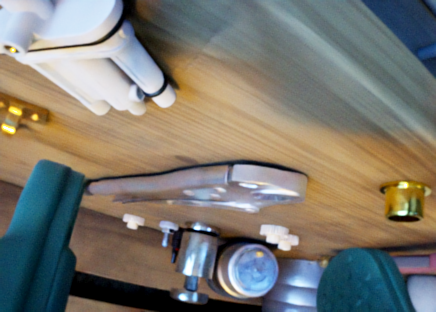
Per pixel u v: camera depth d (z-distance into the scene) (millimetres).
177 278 654
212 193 258
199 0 109
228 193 250
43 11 107
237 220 424
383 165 198
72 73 144
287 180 224
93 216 588
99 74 137
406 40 250
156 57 143
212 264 481
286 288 662
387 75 143
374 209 281
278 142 197
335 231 385
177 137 219
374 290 90
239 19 114
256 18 112
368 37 139
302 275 658
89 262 569
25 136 279
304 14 116
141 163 283
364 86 134
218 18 115
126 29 113
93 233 583
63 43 109
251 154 221
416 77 161
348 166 209
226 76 147
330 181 239
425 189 214
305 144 193
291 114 166
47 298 52
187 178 256
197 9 113
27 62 131
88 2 107
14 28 100
